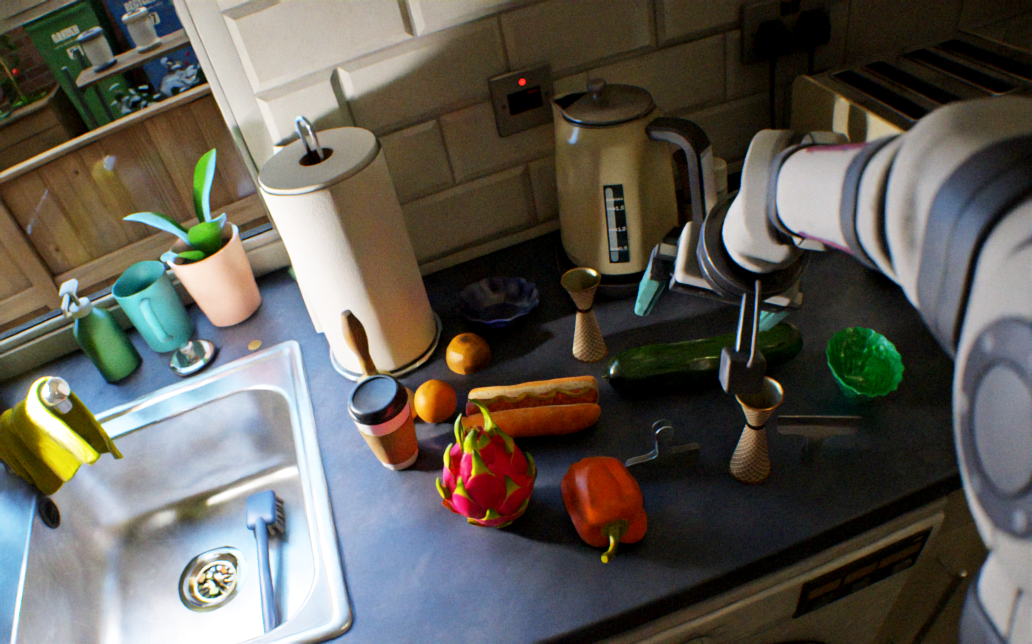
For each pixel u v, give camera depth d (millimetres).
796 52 951
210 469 1089
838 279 863
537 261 1034
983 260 140
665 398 806
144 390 1064
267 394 1009
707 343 776
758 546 656
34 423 899
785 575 701
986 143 150
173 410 1018
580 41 882
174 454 1057
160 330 1038
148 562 1054
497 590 699
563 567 697
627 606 652
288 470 1096
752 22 898
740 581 668
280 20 786
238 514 1075
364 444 875
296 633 718
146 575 1038
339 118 886
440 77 879
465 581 714
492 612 684
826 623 840
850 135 804
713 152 1041
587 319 837
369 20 810
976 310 126
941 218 153
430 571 732
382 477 833
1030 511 107
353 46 827
